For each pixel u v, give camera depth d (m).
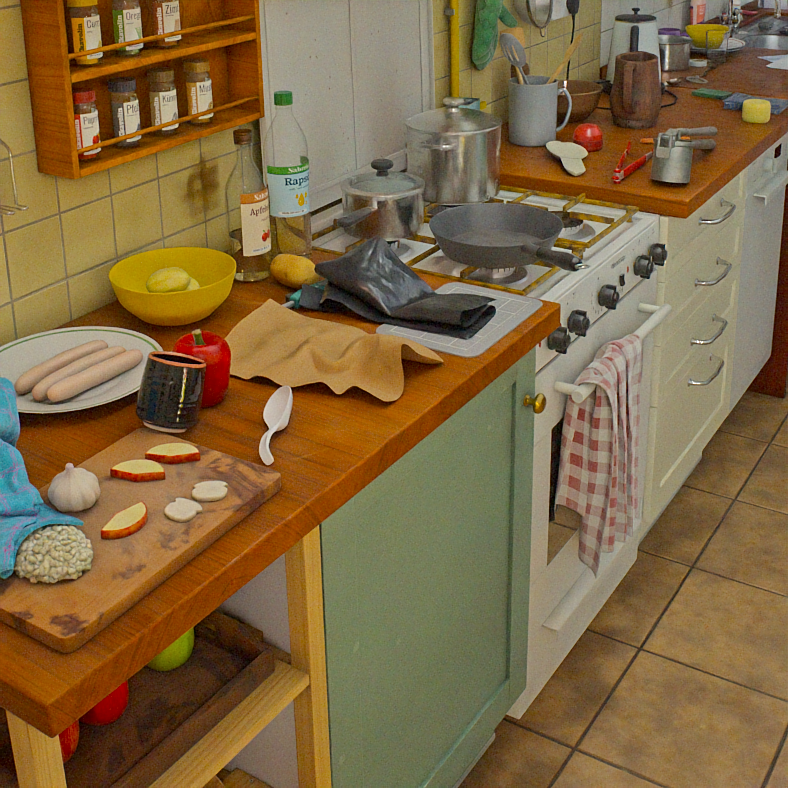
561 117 2.870
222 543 1.174
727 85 3.281
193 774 1.216
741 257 2.844
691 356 2.566
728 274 2.745
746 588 2.473
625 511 2.046
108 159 1.678
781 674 2.203
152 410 1.365
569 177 2.425
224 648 1.406
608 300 2.018
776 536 2.657
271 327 1.699
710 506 2.795
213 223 2.014
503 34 2.556
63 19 1.562
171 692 1.335
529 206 2.088
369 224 2.070
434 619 1.659
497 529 1.803
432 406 1.456
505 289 1.870
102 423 1.433
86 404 1.448
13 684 0.973
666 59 3.485
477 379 1.554
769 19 4.585
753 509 2.773
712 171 2.436
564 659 2.280
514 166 2.520
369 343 1.557
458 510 1.673
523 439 1.818
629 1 3.534
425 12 2.468
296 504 1.242
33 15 1.584
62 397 1.458
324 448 1.359
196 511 1.196
